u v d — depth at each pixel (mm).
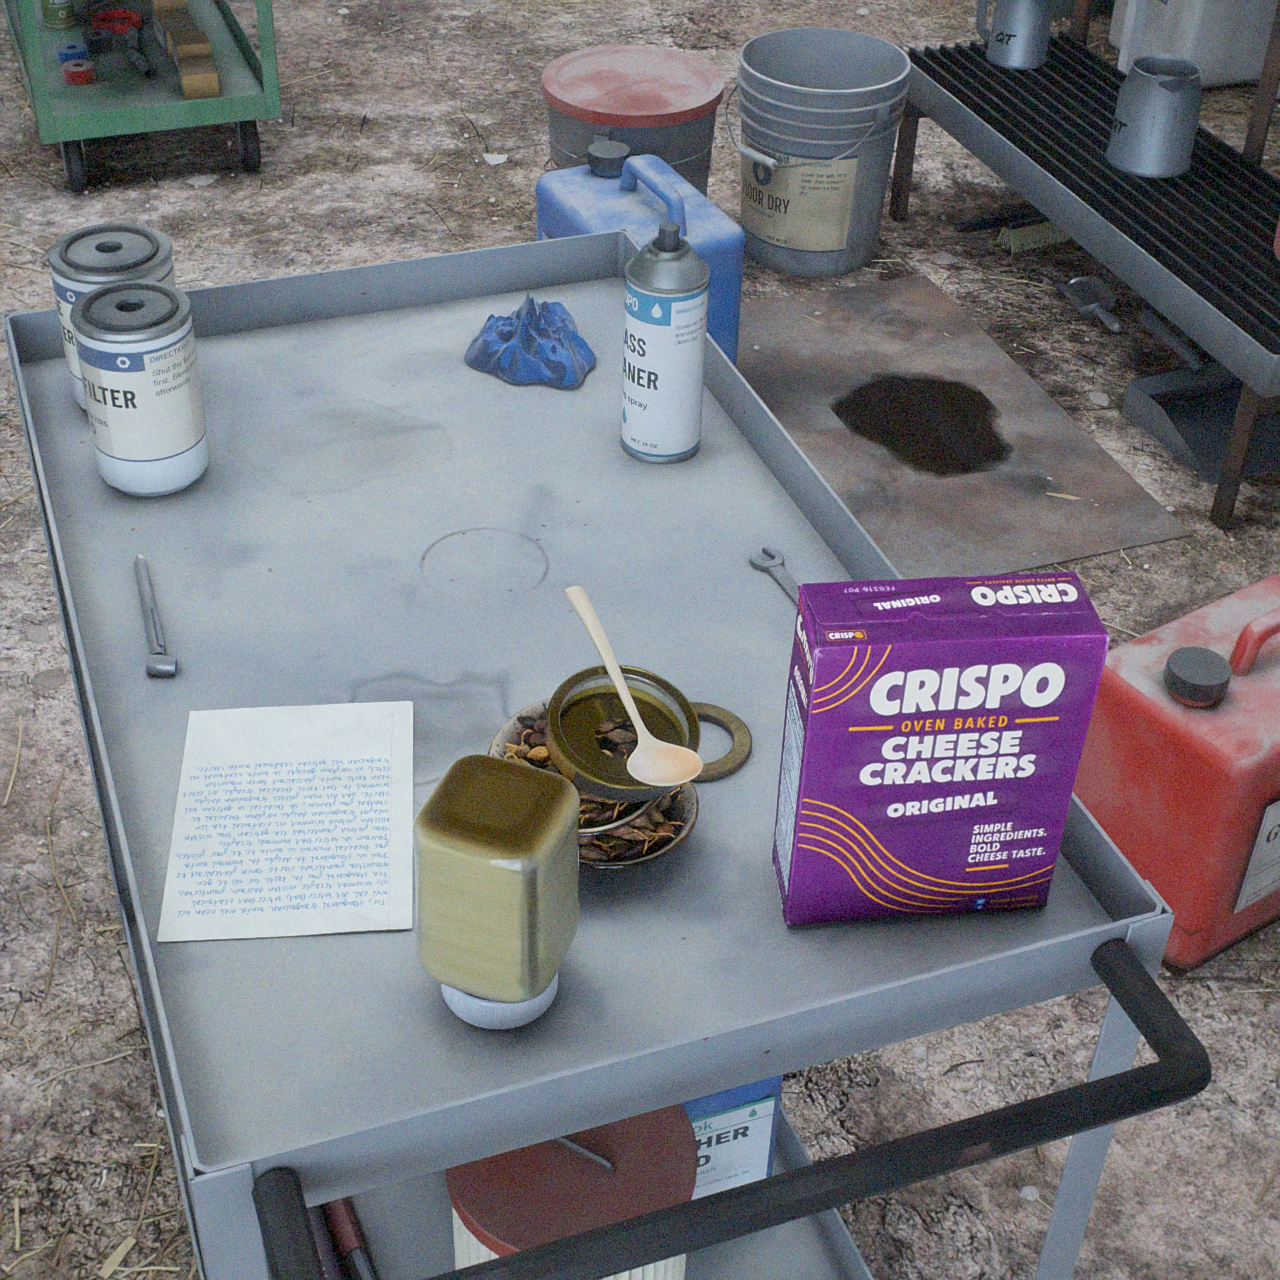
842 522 1419
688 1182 1462
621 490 1506
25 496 2918
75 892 2266
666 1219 933
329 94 4175
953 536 2897
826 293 3504
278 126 4033
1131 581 2823
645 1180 1462
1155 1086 1009
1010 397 3228
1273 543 2912
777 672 1332
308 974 1101
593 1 4673
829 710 1034
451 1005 1075
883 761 1061
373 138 3998
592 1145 1487
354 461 1529
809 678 1040
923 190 3871
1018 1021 2150
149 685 1302
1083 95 3430
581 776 1112
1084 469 3056
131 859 1170
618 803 1124
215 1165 996
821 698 1029
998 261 3631
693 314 1464
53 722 2507
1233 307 2814
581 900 1153
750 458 1549
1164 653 2151
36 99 3570
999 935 1140
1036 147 3244
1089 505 2975
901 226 3738
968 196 3855
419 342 1683
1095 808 2221
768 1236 1765
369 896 1148
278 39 4420
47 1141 1985
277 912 1138
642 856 1164
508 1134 1003
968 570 2829
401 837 1189
